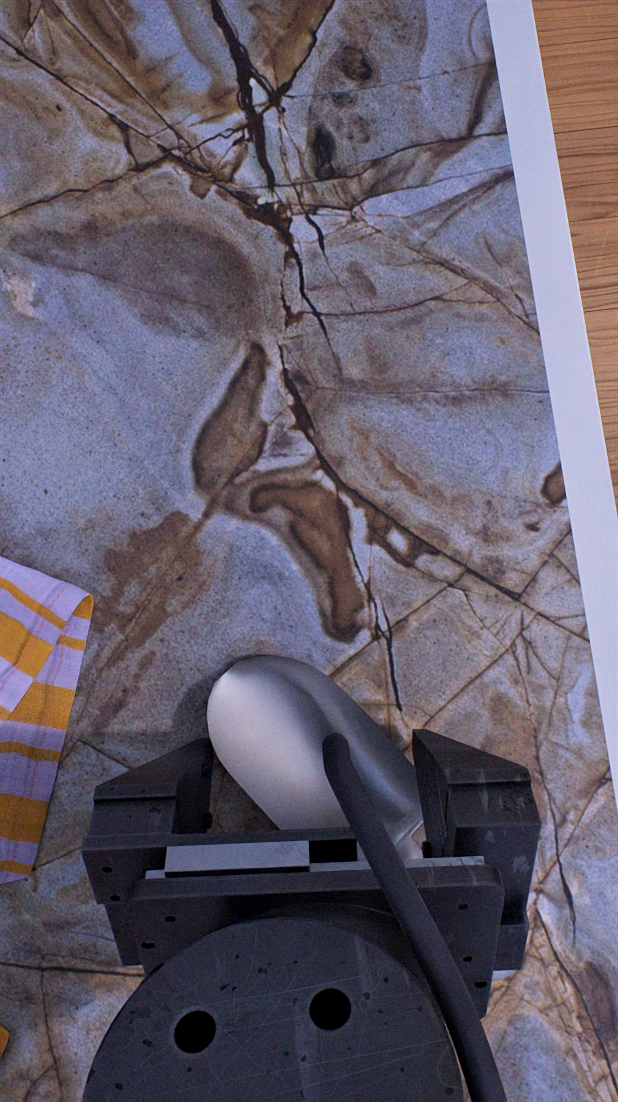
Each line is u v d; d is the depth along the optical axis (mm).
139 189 390
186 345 384
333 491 379
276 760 361
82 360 383
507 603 375
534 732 370
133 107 393
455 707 371
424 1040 140
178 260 387
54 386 382
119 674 372
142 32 396
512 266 387
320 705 365
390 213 389
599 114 1245
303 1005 147
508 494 379
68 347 384
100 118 393
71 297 386
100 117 393
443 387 383
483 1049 146
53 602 361
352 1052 140
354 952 154
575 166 1238
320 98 394
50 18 397
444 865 246
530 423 382
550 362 387
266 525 377
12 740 367
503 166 391
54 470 379
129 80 394
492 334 385
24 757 367
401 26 397
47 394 382
